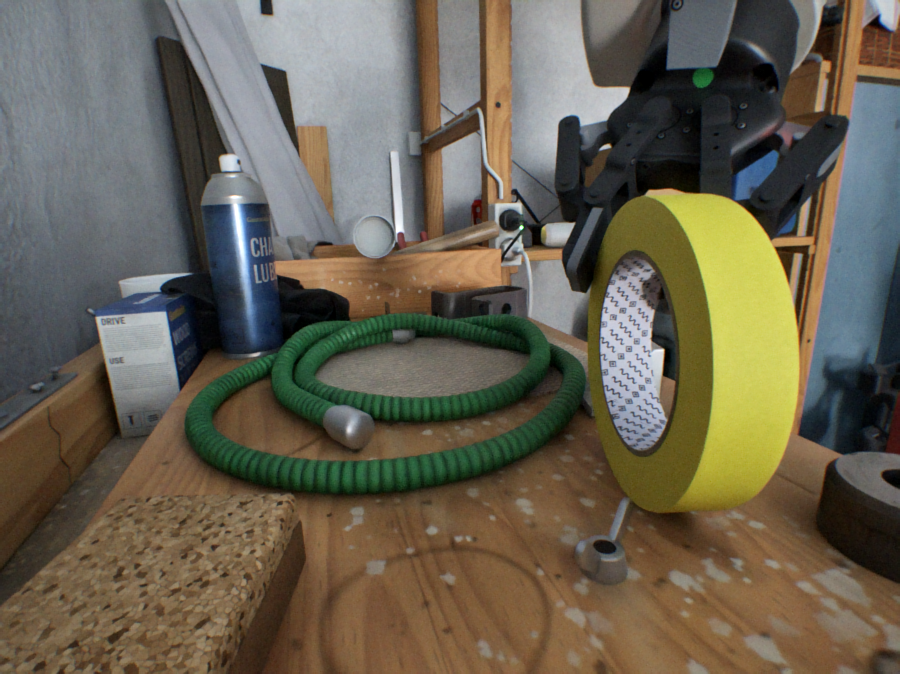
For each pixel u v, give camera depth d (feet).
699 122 0.762
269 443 0.860
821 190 3.610
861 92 3.956
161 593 0.389
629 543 0.569
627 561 0.540
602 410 0.757
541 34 4.409
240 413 0.999
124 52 2.527
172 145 3.356
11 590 0.732
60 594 0.391
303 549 0.540
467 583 0.517
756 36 0.723
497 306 1.588
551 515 0.628
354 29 4.003
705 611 0.467
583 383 0.946
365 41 4.047
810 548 0.546
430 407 0.898
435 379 1.139
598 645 0.436
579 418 0.917
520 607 0.483
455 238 2.206
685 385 0.487
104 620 0.364
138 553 0.438
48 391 1.014
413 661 0.428
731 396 0.435
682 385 0.493
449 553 0.565
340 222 4.354
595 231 0.743
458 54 4.264
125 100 2.499
